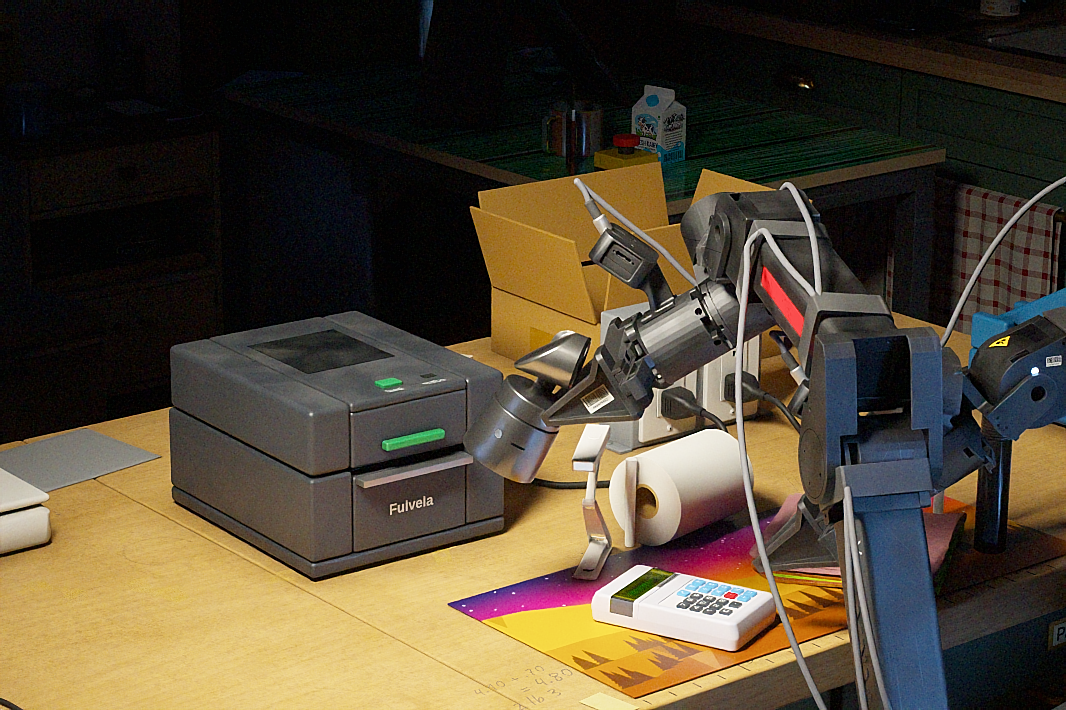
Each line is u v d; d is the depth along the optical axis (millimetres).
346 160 5541
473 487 2380
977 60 4522
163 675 2119
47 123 5145
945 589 2295
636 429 2630
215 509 2421
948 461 2099
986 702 2380
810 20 4863
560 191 2971
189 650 2166
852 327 1887
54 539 2396
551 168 4194
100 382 4873
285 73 5795
